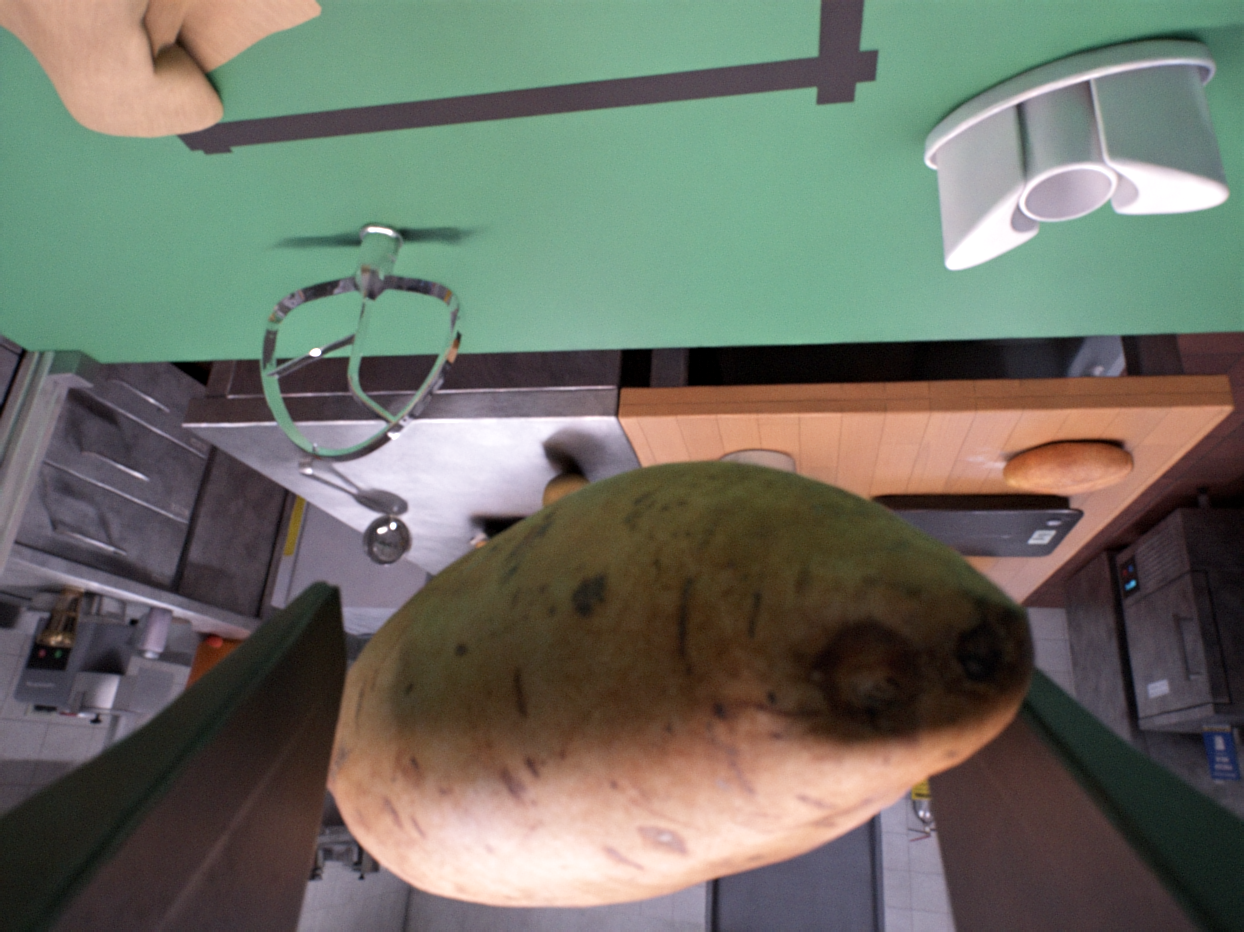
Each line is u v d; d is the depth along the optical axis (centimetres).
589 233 57.1
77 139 52.1
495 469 113.8
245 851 7.4
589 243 58.1
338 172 53.1
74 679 257.2
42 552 209.0
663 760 7.2
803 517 7.3
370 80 45.7
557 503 10.0
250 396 107.0
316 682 8.8
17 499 77.3
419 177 53.0
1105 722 393.9
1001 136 41.8
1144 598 349.6
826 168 49.4
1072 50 40.5
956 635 6.2
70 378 80.4
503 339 72.0
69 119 50.5
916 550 6.6
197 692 7.3
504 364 100.6
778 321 65.8
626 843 7.8
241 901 7.3
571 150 49.6
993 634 6.2
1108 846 5.9
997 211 40.8
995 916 7.6
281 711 8.0
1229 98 42.4
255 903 7.6
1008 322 63.4
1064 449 89.5
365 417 101.9
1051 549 118.2
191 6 41.9
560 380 98.1
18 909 5.1
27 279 68.8
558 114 47.0
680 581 7.4
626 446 102.3
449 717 8.6
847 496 7.7
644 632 7.4
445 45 43.1
